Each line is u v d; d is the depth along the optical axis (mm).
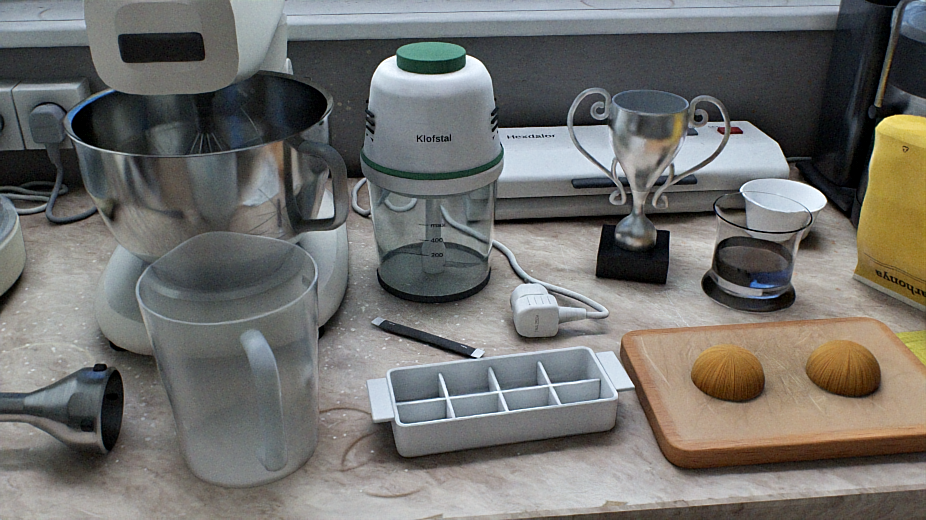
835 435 646
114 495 616
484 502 612
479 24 1006
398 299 849
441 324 810
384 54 1042
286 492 620
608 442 668
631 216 880
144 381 732
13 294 854
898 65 861
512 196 976
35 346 776
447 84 750
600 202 993
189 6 611
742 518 620
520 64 1064
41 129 976
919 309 830
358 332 798
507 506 609
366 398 714
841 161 1117
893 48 847
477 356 758
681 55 1078
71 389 624
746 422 660
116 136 818
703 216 1012
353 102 1066
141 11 610
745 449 636
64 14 1008
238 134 880
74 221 994
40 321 812
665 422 660
